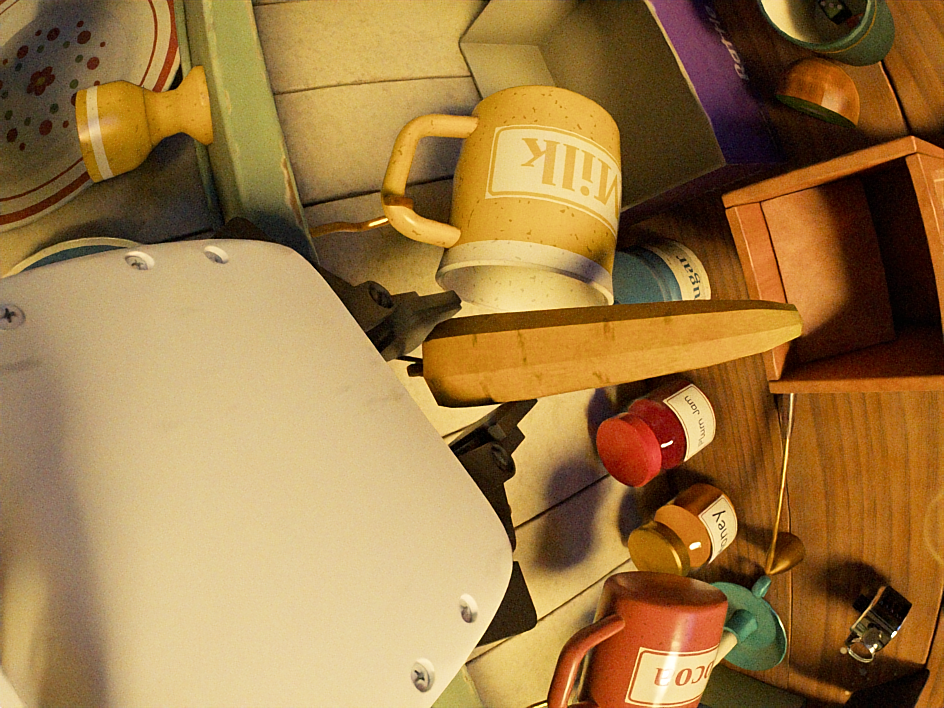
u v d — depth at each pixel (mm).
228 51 155
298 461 72
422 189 374
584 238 192
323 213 340
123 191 277
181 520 51
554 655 409
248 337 80
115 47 248
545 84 424
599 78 381
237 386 71
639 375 135
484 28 372
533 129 193
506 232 190
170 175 292
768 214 173
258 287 92
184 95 185
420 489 91
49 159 236
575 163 191
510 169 193
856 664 294
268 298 92
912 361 130
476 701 188
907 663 243
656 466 361
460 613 80
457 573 85
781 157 266
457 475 106
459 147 390
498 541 103
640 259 347
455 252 202
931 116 168
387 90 365
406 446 97
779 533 364
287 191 165
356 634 61
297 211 167
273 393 76
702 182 274
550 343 143
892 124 195
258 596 53
